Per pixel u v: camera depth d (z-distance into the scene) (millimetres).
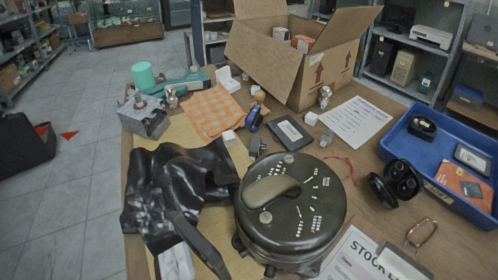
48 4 1848
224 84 616
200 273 152
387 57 1871
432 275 132
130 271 131
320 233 145
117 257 416
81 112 1134
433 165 321
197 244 112
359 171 338
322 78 547
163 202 207
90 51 2219
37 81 1317
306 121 483
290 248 132
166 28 3421
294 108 527
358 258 177
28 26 1387
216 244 194
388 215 238
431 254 162
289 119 479
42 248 329
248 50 628
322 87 539
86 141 907
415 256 164
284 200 183
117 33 2438
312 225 154
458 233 179
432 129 411
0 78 857
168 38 3062
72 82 1467
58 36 2021
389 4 1921
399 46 2115
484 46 1183
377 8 519
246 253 166
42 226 393
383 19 2003
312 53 477
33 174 566
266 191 151
